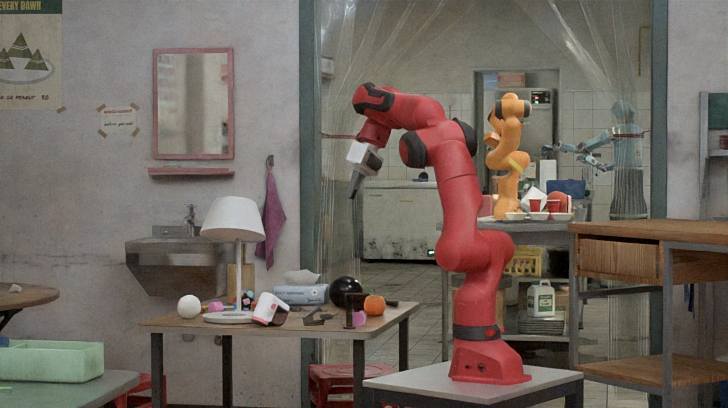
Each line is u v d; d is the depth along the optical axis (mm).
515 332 7510
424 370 3625
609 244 4611
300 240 5926
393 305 4318
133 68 6053
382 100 3825
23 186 6183
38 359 2980
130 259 5720
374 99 3869
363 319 3852
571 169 14137
